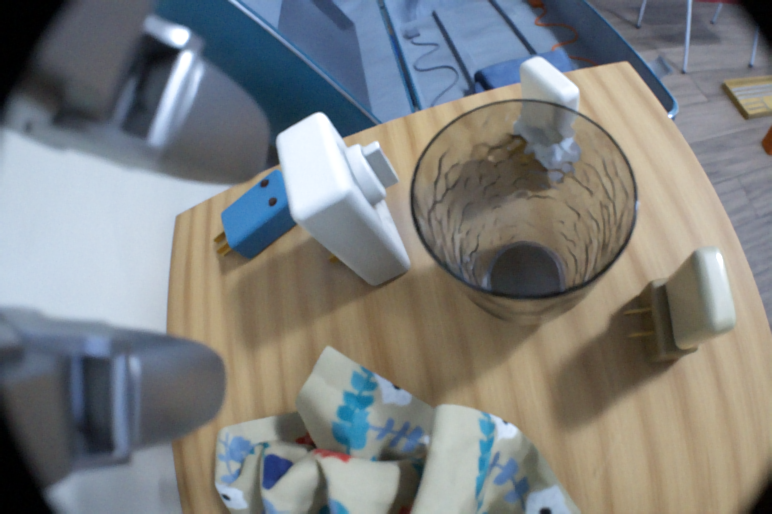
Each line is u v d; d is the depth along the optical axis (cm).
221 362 8.0
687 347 14.6
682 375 17.1
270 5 54.3
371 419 17.6
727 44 113.4
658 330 16.5
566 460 17.7
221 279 29.5
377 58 70.9
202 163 6.6
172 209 34.7
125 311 25.7
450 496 12.7
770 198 88.3
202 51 29.4
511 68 69.1
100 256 24.2
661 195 21.1
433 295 23.6
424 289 24.0
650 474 15.6
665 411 16.7
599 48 67.6
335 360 17.1
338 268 26.4
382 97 66.0
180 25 25.9
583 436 17.9
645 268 20.0
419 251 25.0
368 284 25.2
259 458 18.0
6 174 14.9
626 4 139.2
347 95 39.5
